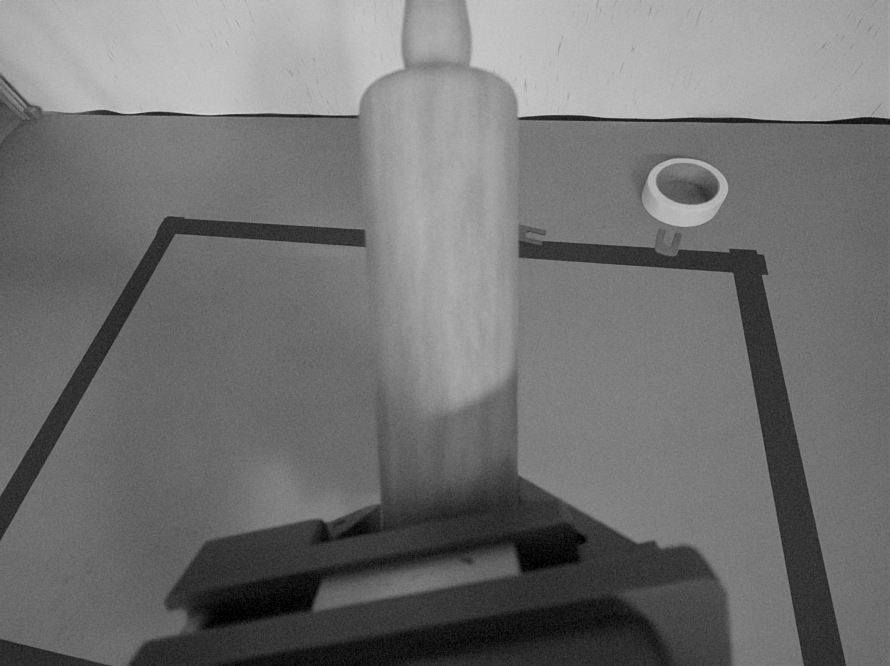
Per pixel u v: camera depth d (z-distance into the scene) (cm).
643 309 54.4
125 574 45.9
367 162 11.0
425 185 10.2
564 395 50.2
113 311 63.2
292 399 53.6
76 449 53.4
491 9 61.3
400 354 11.2
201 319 60.9
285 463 49.8
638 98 68.6
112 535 47.9
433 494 11.5
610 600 7.0
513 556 8.4
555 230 61.9
